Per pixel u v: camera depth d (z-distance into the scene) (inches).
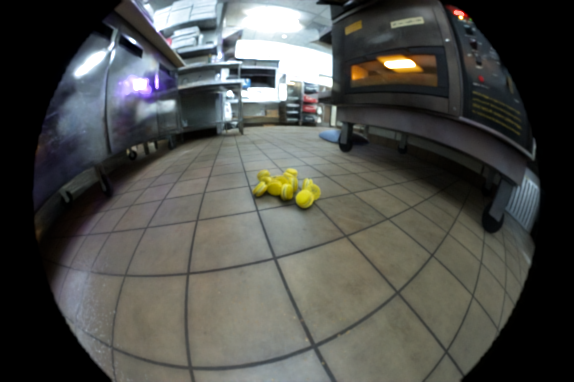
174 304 5.76
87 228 7.96
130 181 22.40
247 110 169.97
